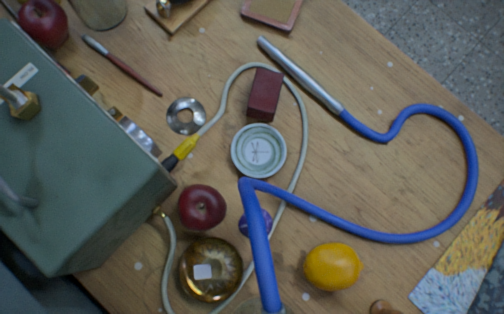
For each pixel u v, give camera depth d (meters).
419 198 0.716
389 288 0.686
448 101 0.752
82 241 0.488
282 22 0.756
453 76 1.623
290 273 0.686
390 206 0.712
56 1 0.748
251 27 0.769
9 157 0.504
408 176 0.723
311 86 0.728
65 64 0.745
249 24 0.770
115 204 0.497
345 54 0.764
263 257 0.331
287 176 0.717
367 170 0.723
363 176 0.721
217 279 0.679
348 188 0.716
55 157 0.506
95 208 0.495
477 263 0.695
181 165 0.716
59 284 0.657
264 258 0.331
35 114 0.513
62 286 0.658
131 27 0.762
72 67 0.744
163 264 0.683
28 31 0.672
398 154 0.730
